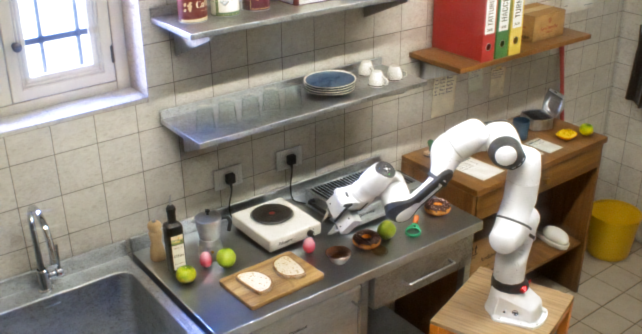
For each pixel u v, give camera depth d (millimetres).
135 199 2670
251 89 2791
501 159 2331
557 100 3691
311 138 3068
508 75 3696
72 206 2529
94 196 2567
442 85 3427
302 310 2497
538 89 3889
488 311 2676
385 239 2781
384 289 2704
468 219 2923
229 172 2868
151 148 2638
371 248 2720
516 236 2455
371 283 2677
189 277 2516
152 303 2508
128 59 2615
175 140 2685
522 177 2411
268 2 2511
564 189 3875
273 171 3008
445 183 2429
